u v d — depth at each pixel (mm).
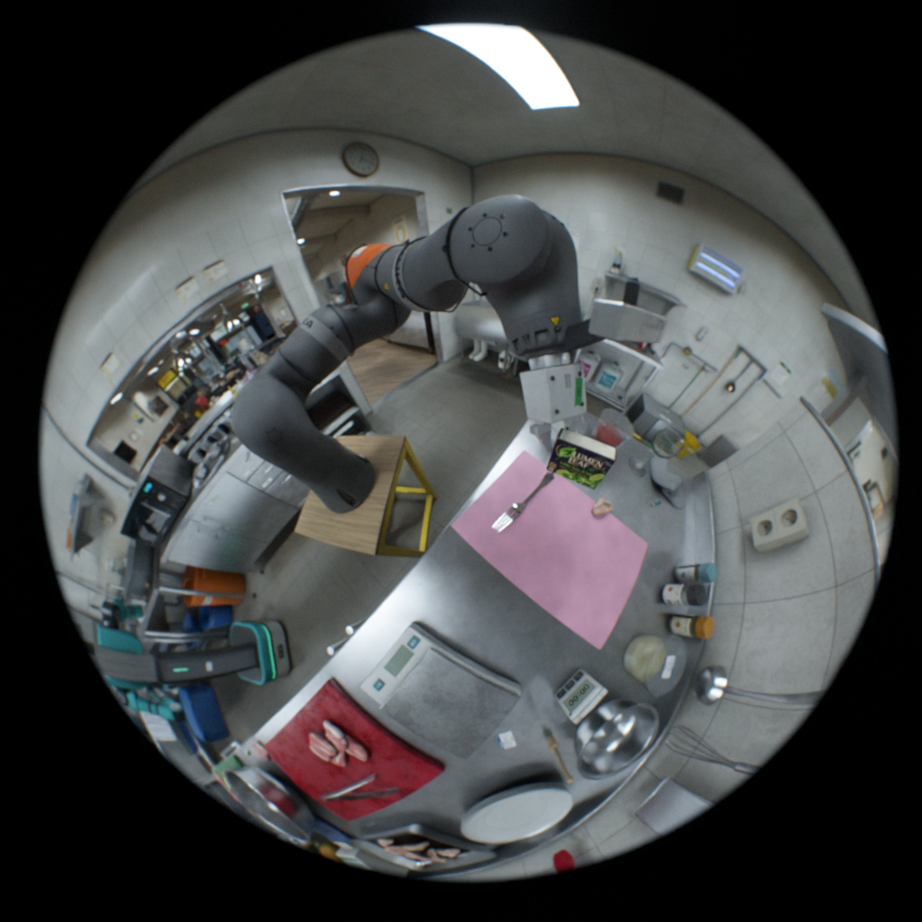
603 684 138
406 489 1169
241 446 537
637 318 74
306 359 255
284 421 238
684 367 1020
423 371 2305
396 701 128
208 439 484
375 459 620
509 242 92
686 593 158
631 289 67
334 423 1098
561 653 196
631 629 193
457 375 2200
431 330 2299
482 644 221
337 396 1265
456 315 2057
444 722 110
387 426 1708
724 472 250
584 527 334
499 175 640
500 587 282
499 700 135
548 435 229
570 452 219
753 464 154
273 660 371
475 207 83
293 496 951
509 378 2142
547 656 196
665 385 1326
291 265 525
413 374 2273
